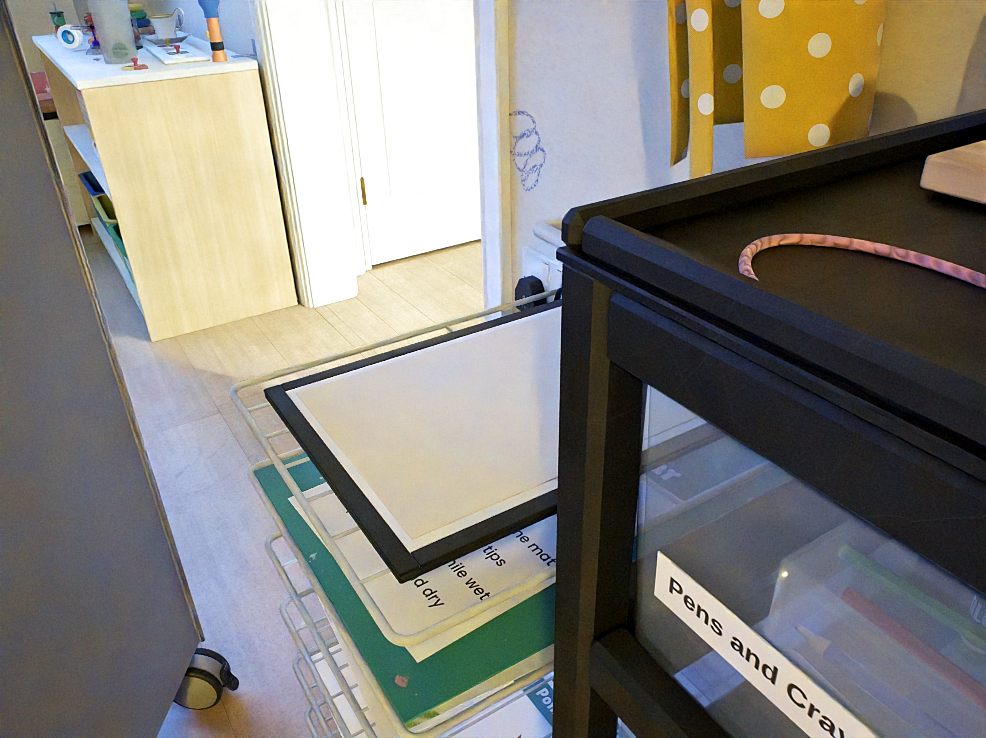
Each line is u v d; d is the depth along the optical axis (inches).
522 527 19.30
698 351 9.20
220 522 52.96
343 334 76.64
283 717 39.82
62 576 27.99
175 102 68.38
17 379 25.56
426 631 16.70
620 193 34.83
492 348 26.78
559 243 29.12
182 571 37.30
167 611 36.13
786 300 8.06
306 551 23.61
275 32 68.68
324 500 25.62
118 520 31.84
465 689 19.24
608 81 33.37
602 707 15.32
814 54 21.16
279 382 68.94
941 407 6.77
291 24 69.11
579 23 33.87
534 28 36.64
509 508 19.58
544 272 41.21
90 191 91.62
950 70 21.50
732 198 12.01
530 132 39.36
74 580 28.73
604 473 12.17
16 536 25.47
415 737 18.25
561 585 14.09
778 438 8.51
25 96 26.03
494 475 20.68
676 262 9.20
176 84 67.82
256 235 77.30
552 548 23.39
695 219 11.98
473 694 23.00
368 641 20.59
